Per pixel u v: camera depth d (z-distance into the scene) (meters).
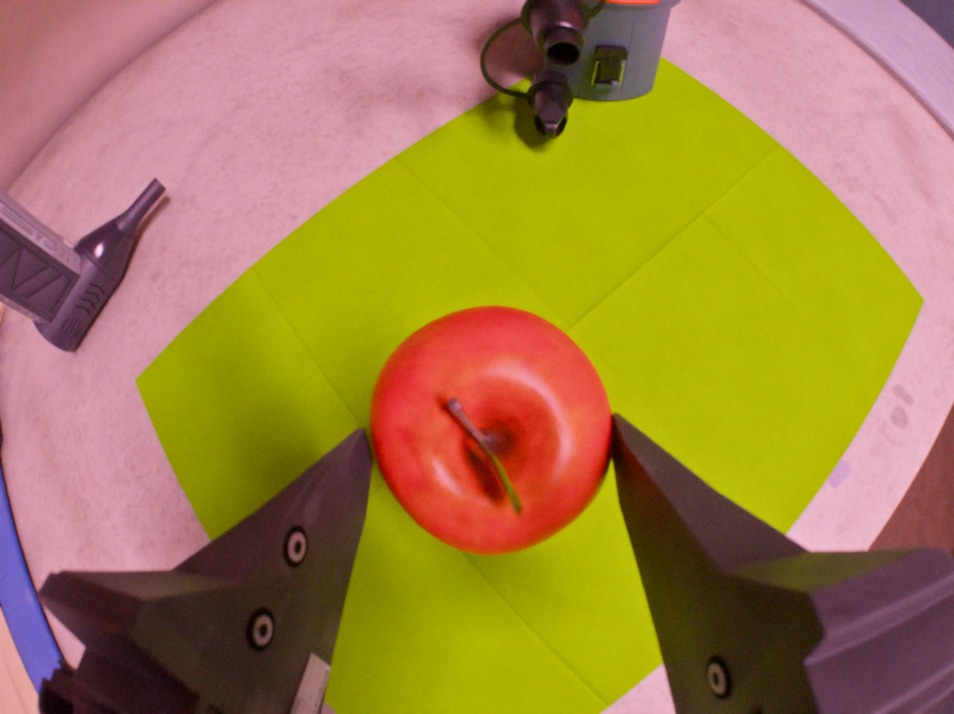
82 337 0.251
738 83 0.275
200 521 0.210
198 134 0.296
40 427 0.234
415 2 0.324
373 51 0.304
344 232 0.251
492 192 0.252
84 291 0.225
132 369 0.240
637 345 0.221
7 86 0.246
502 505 0.097
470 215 0.248
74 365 0.246
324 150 0.273
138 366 0.240
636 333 0.223
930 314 0.213
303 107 0.290
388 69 0.294
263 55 0.321
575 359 0.104
